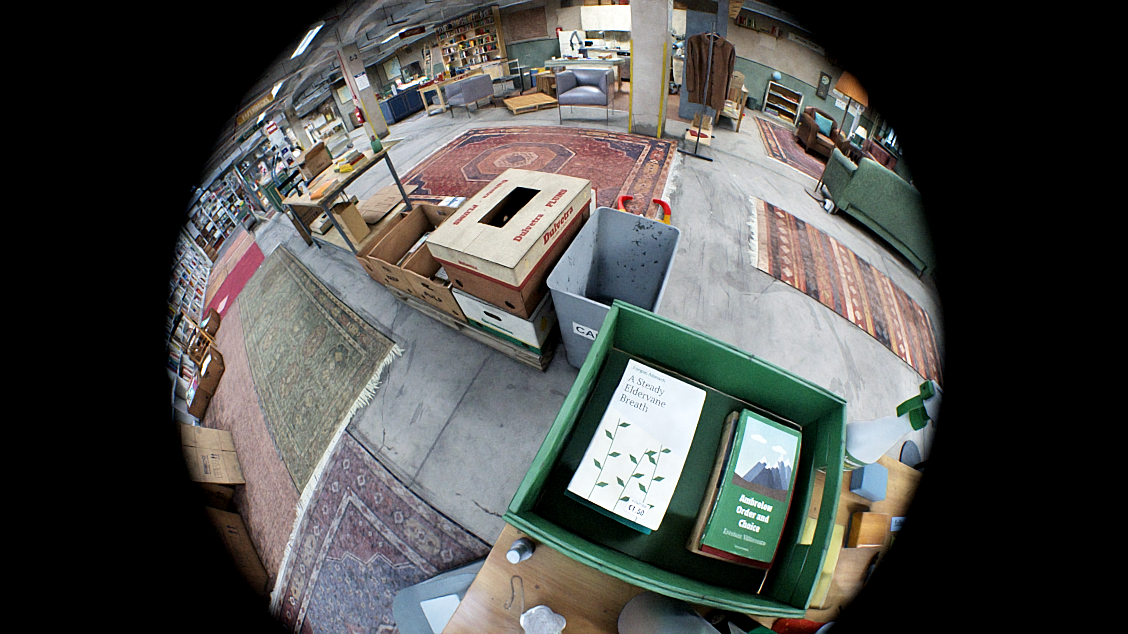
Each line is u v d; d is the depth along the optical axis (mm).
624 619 228
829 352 1133
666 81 2144
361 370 1393
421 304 1428
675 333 343
